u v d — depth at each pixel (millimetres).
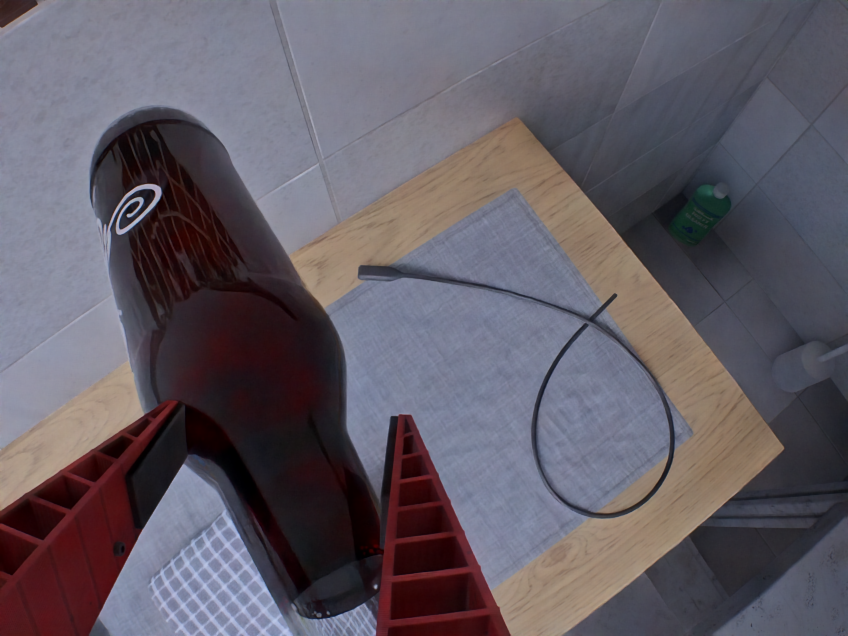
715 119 1166
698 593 1179
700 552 1343
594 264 592
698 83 910
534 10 490
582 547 518
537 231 601
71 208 362
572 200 611
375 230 602
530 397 554
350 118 472
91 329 485
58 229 369
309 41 374
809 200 1212
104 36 278
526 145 629
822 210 1193
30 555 86
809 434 1417
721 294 1521
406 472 129
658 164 1190
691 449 541
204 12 306
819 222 1220
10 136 288
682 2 633
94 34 273
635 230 1571
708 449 541
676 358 565
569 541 519
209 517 524
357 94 451
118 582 506
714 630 540
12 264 365
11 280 375
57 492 109
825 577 546
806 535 598
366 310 577
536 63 569
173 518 523
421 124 543
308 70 396
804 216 1251
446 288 584
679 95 904
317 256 595
